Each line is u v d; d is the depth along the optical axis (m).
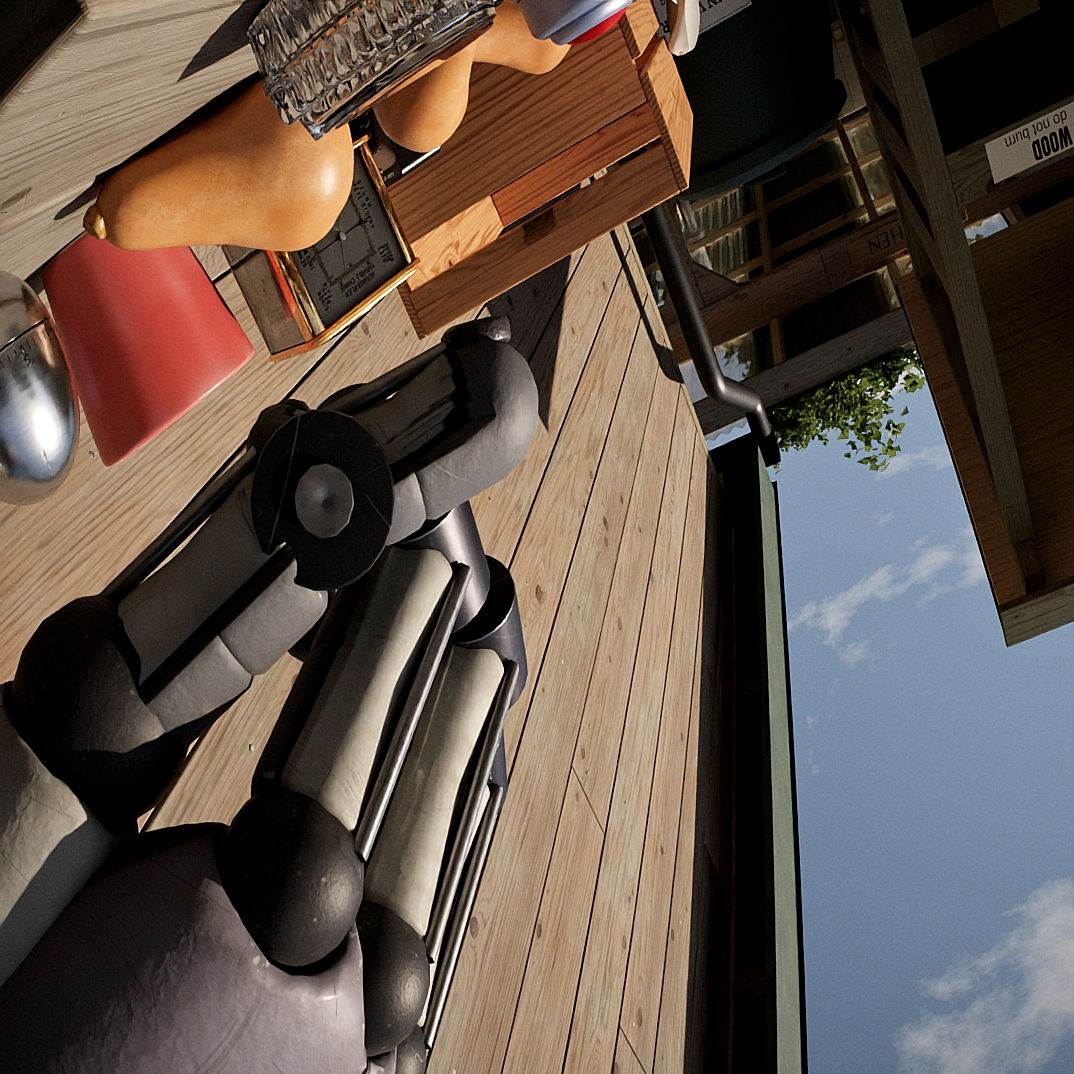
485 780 0.112
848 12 2.119
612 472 1.821
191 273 0.489
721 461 2.871
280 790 0.085
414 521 0.093
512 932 1.037
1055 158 1.403
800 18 1.733
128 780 0.081
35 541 0.596
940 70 2.150
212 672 0.084
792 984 1.635
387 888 0.097
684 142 0.925
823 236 5.561
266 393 0.886
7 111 0.197
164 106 0.319
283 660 0.811
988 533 1.786
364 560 0.088
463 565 0.108
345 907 0.083
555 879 1.169
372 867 0.098
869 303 4.711
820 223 5.718
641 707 1.628
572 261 1.952
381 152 0.764
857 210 5.413
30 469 0.331
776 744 2.003
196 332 0.480
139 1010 0.073
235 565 0.085
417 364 0.095
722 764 2.033
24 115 0.209
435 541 0.105
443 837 0.105
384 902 0.096
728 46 1.716
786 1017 1.545
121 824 0.088
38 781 0.076
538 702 1.259
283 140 0.374
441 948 0.116
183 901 0.077
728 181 1.852
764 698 2.057
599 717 1.443
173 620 0.084
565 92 0.812
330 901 0.082
